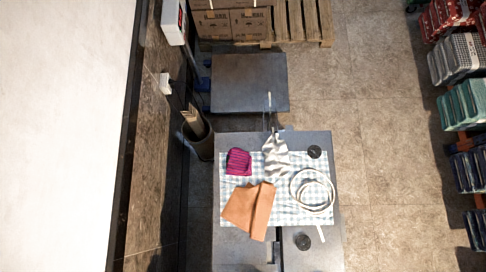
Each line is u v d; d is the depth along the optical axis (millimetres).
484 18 1567
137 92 1182
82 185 835
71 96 794
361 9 2463
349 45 2368
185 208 1978
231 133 1413
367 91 2244
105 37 987
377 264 1890
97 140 922
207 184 2097
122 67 1114
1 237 568
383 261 1893
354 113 2197
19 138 614
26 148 632
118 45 1083
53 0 731
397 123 2158
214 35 2222
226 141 1403
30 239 639
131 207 1120
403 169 2058
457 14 1824
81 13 850
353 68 2307
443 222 1944
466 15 1823
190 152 2172
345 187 2042
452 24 1903
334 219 1275
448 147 2081
